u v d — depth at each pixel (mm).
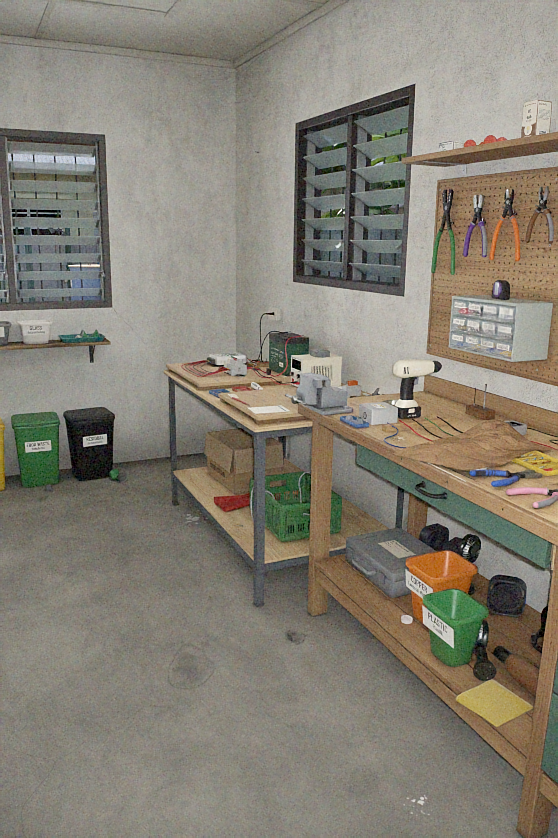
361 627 2683
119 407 4547
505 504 1602
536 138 1912
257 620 2724
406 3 2694
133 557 3252
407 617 2272
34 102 3907
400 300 2937
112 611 2773
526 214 2207
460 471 1824
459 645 1988
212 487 3624
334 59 3234
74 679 2334
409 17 2686
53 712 2166
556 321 2137
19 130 3909
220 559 3246
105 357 4430
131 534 3507
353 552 2629
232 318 4733
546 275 2156
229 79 4338
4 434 4277
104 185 4177
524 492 1656
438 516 2834
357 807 1812
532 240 2195
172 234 4423
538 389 2264
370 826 1751
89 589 2946
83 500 3955
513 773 1933
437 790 1872
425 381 2797
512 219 2222
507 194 2238
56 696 2244
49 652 2486
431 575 2326
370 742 2056
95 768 1935
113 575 3073
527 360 2153
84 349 4362
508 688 1924
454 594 2115
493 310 2180
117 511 3802
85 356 4375
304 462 3957
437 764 1968
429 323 2725
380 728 2117
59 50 3895
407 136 2779
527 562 2384
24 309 4154
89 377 4417
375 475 3259
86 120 4046
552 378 2175
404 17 2715
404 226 2859
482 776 1922
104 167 4152
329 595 2926
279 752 2011
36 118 3931
